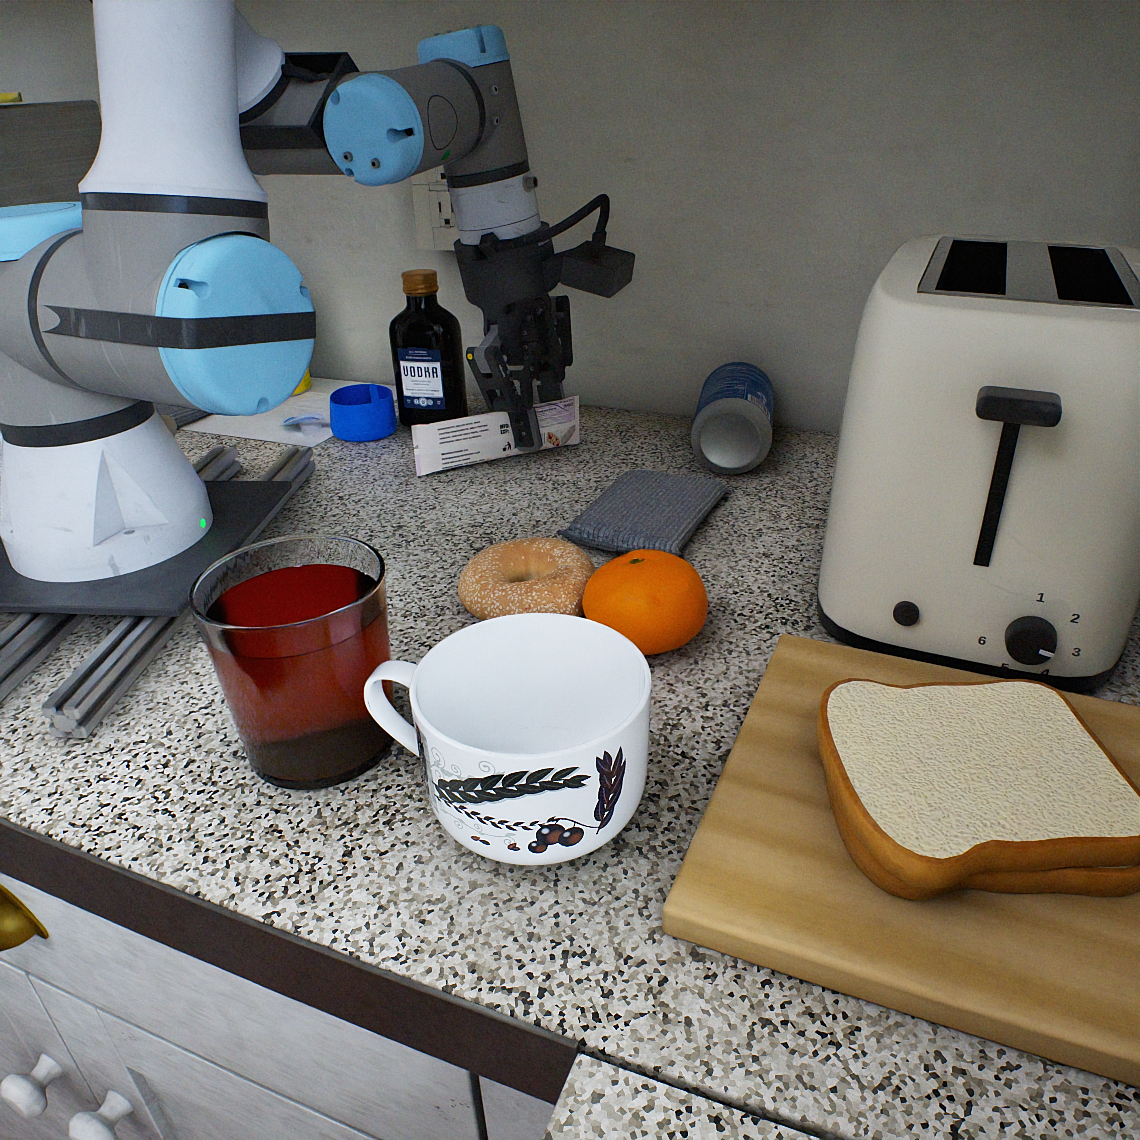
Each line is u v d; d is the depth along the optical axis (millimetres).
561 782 324
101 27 388
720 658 486
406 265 874
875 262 710
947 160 657
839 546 468
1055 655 431
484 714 415
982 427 398
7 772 416
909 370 405
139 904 368
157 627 499
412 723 443
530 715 423
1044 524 405
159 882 356
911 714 374
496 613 506
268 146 573
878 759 350
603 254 642
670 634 467
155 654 498
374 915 340
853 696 386
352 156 535
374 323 920
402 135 528
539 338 712
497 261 643
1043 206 647
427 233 812
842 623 479
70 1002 525
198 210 405
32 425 496
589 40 713
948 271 504
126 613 499
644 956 322
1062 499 397
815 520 632
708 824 357
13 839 388
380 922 337
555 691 418
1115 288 453
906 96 647
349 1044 402
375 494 691
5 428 505
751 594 545
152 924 372
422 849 370
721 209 737
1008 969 293
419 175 788
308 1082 442
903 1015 297
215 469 698
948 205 671
